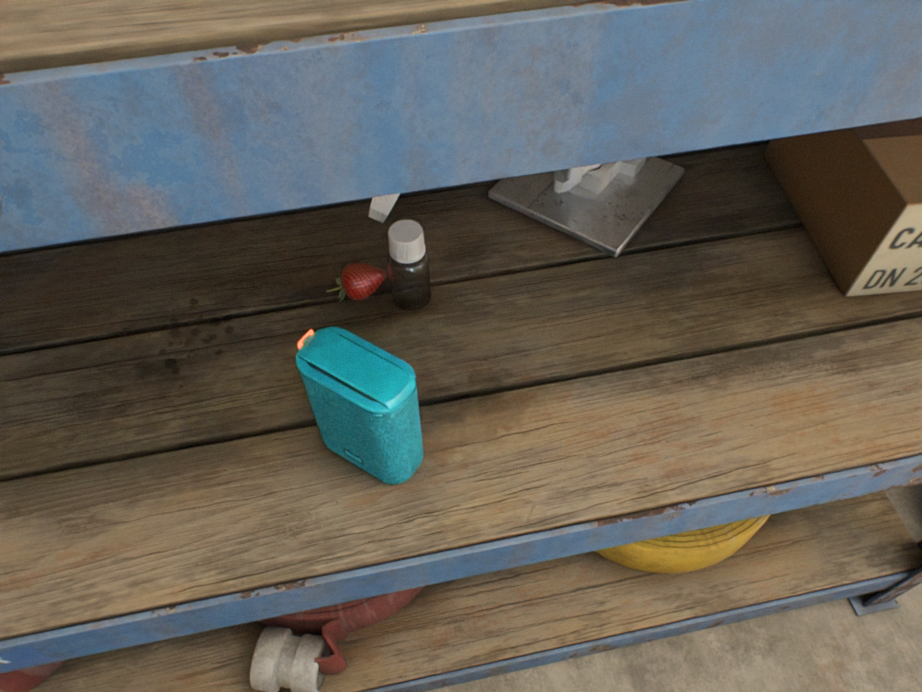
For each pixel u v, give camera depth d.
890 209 0.596
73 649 0.529
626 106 0.225
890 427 0.587
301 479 0.568
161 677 0.889
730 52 0.216
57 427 0.601
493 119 0.219
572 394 0.612
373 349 0.495
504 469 0.570
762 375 0.621
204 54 0.187
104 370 0.636
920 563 0.960
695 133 0.240
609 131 0.232
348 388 0.476
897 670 1.009
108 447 0.589
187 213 0.224
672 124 0.235
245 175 0.217
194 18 0.190
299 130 0.208
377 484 0.564
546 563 0.968
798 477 0.564
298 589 0.522
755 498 0.564
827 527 0.992
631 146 0.239
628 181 0.763
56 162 0.201
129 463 0.579
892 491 1.174
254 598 0.519
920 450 0.575
